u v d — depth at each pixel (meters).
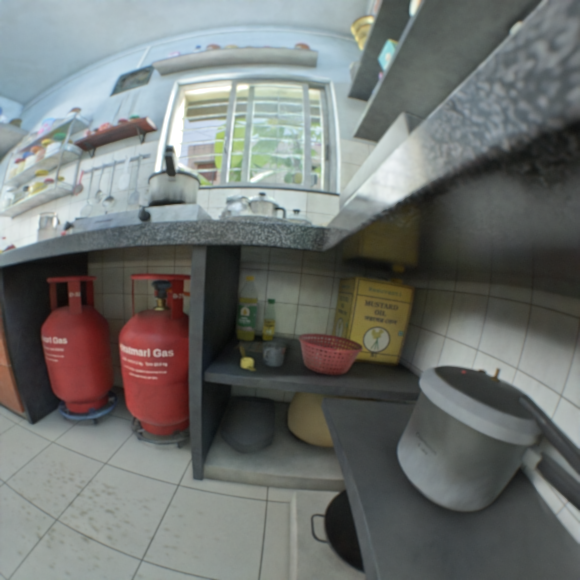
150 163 0.904
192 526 0.539
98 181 0.961
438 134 0.058
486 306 0.374
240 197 0.660
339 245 0.329
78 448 0.772
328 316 1.019
